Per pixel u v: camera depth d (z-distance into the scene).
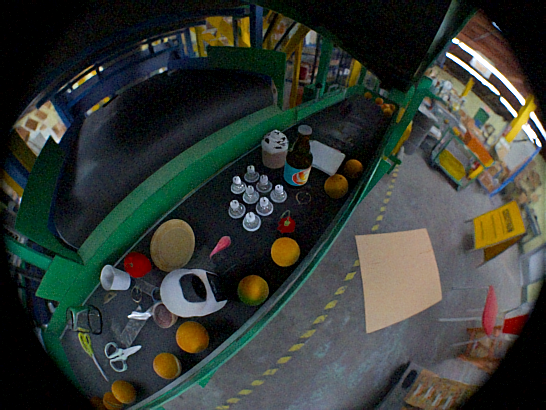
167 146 0.349
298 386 0.552
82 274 0.195
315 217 0.432
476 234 0.957
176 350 0.212
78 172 0.220
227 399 0.453
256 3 0.188
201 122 0.395
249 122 0.510
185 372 0.181
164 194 0.382
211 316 0.277
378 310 0.838
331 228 0.421
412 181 1.588
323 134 0.655
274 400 0.479
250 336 0.200
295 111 0.637
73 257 0.170
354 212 1.305
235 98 0.443
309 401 0.468
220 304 0.257
